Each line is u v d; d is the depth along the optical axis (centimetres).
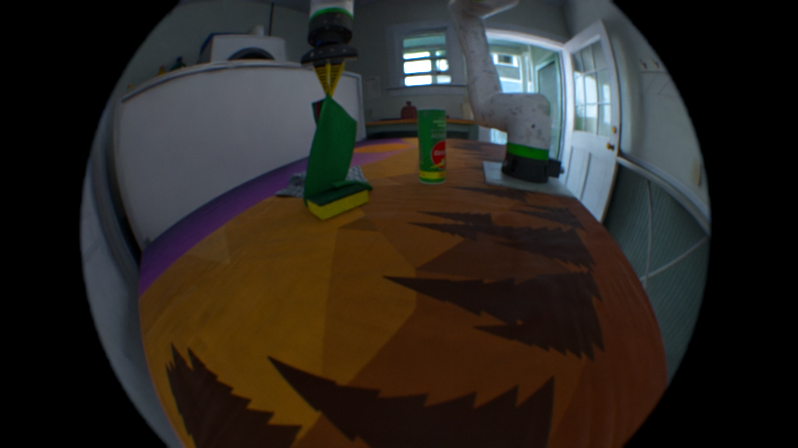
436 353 12.9
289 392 9.8
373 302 17.8
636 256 54.3
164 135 30.2
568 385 7.4
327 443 6.7
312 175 37.3
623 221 71.9
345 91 132.3
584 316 12.1
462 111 157.8
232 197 56.5
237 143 67.5
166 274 19.5
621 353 6.5
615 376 5.1
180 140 38.8
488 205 34.4
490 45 237.4
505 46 225.6
